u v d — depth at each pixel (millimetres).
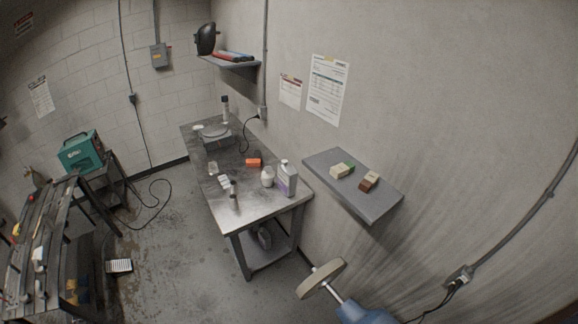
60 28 692
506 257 332
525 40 161
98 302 1002
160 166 2395
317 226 1265
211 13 1635
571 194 141
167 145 2304
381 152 681
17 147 815
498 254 358
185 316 1163
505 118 288
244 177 1191
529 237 263
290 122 1123
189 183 2293
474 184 413
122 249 1484
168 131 2212
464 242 468
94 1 798
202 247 1671
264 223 1734
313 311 1309
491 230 379
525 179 270
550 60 124
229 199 956
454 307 513
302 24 748
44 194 785
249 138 1535
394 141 618
